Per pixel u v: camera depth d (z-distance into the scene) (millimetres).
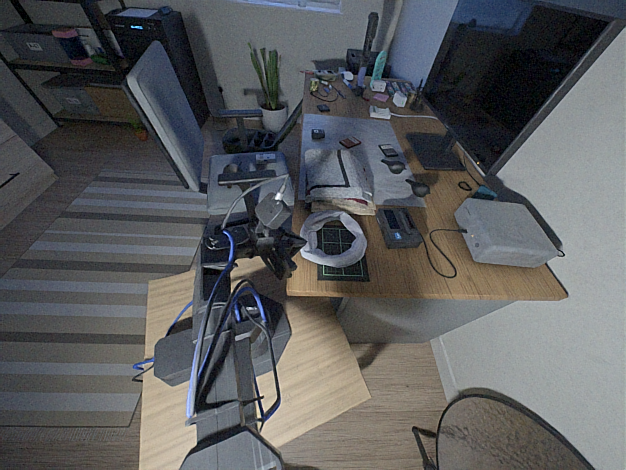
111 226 1440
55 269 1229
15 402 876
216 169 1189
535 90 533
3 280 1165
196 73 2085
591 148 550
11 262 1236
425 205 736
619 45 502
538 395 646
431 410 996
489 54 661
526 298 569
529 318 685
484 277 583
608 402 496
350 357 541
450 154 931
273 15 1817
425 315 772
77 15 1788
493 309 730
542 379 638
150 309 567
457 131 798
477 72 706
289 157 2101
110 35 1768
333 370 521
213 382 230
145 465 399
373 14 1001
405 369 1089
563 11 472
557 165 626
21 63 1675
